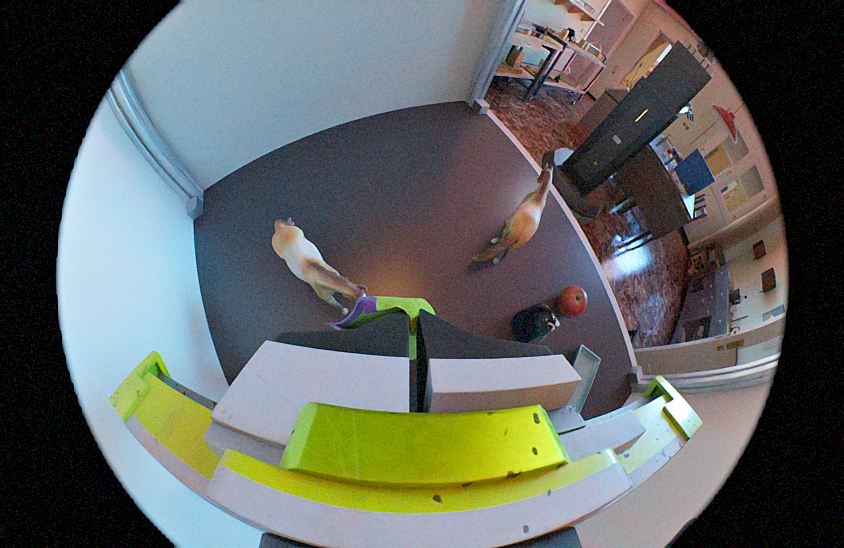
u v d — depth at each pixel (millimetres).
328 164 485
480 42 406
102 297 76
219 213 409
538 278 498
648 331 1419
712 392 176
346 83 409
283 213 437
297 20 194
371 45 333
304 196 455
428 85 521
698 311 1172
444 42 385
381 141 526
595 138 931
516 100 1852
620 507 163
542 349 64
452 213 501
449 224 492
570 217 575
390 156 517
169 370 183
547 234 536
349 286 274
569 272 520
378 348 60
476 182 537
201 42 101
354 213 463
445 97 593
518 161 589
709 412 147
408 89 510
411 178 508
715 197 1247
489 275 478
